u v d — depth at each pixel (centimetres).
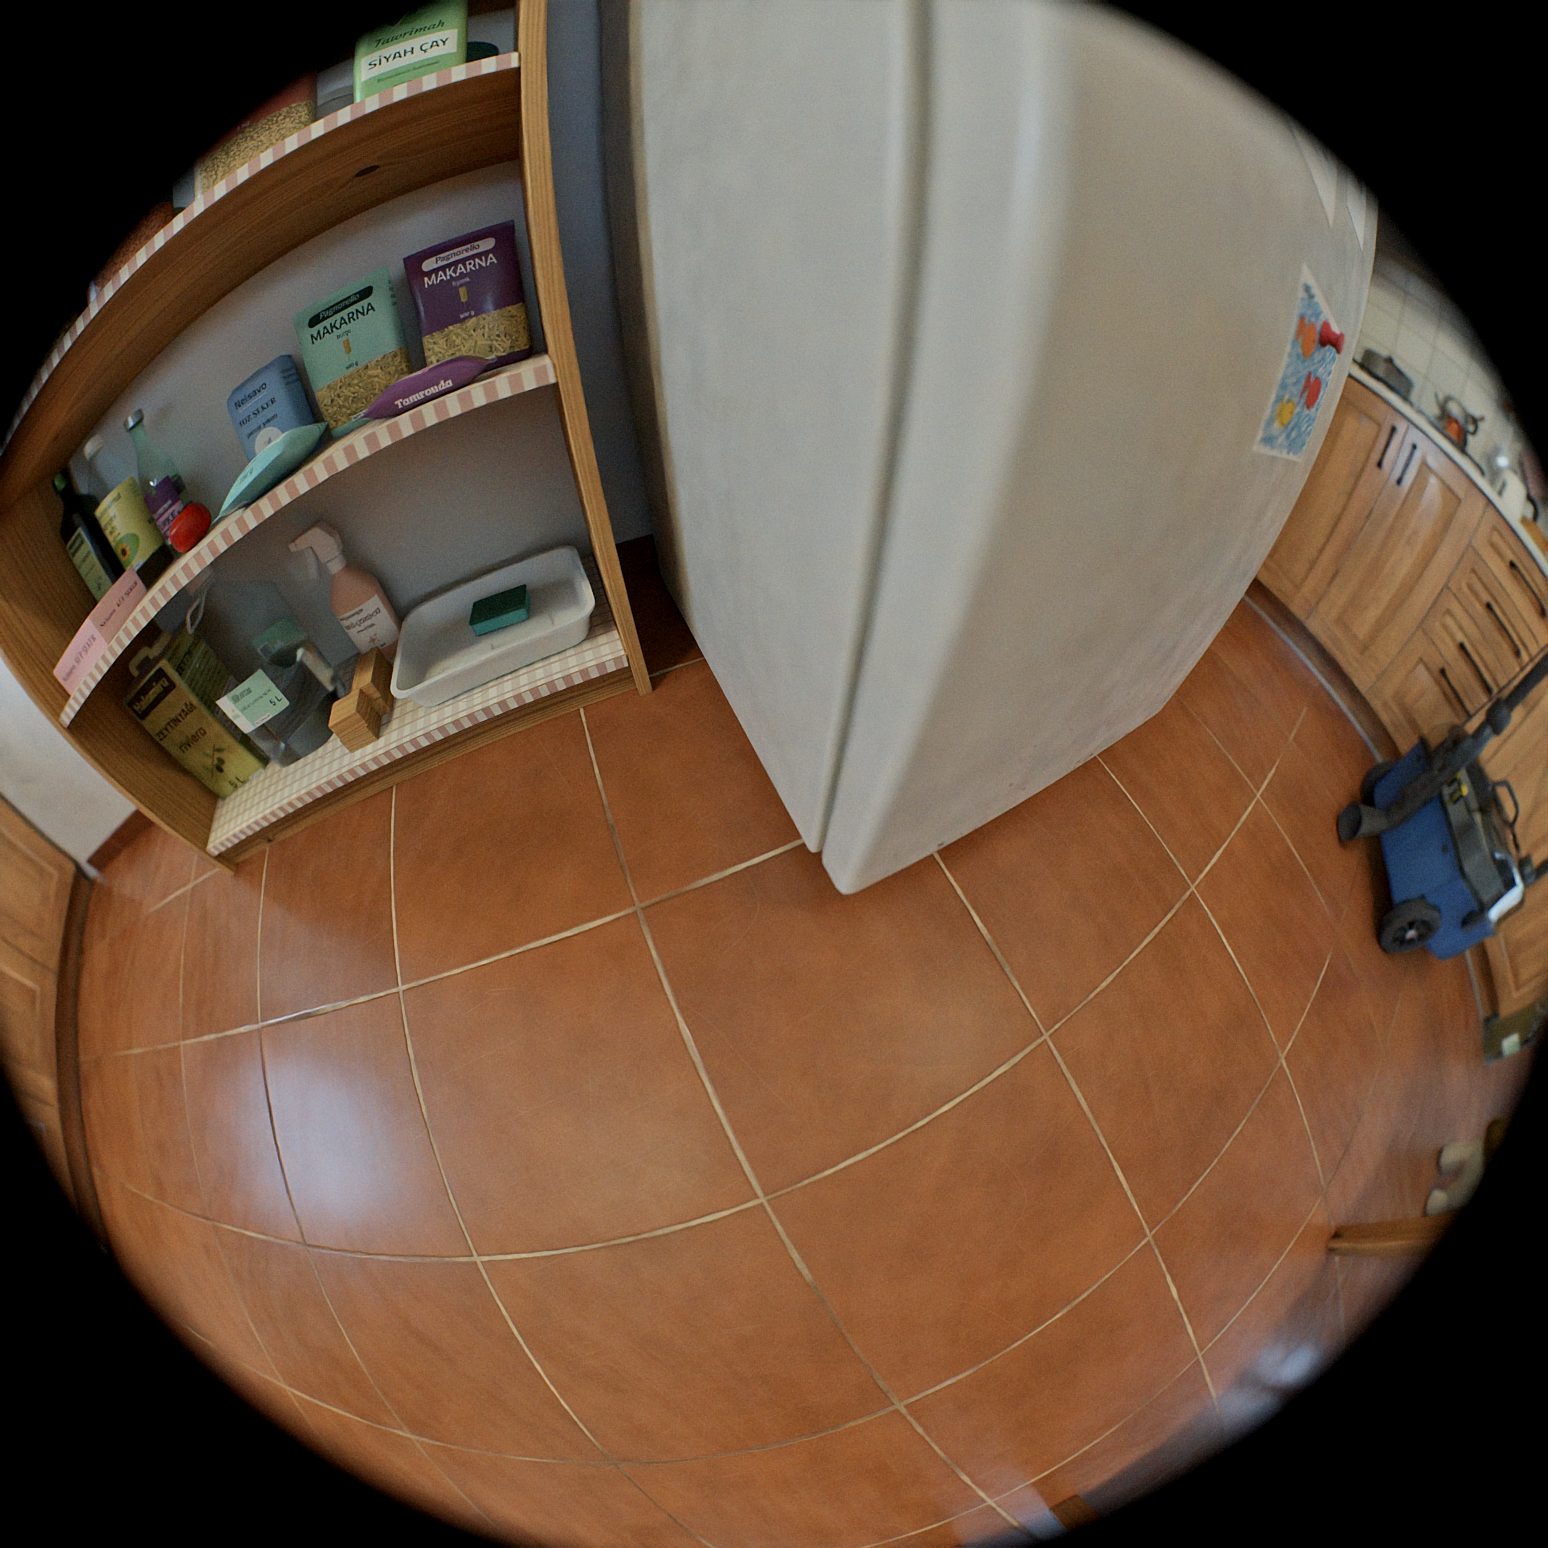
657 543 67.8
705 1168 32.6
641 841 52.5
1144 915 44.9
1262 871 45.9
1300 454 16.9
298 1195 20.1
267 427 24.1
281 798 45.6
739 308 18.4
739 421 24.9
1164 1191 24.4
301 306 18.7
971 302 8.2
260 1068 29.0
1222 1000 36.6
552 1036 39.4
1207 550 21.8
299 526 42.1
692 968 44.3
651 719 62.9
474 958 43.5
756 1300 23.9
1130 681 34.3
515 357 37.5
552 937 45.6
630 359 43.2
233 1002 33.1
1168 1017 37.1
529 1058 37.8
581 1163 32.0
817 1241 28.0
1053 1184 28.7
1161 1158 27.2
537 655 57.6
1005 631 18.2
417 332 32.9
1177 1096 31.2
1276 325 6.5
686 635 72.9
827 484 19.6
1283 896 42.9
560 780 57.3
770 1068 38.6
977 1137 33.2
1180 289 6.0
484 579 63.6
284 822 48.4
